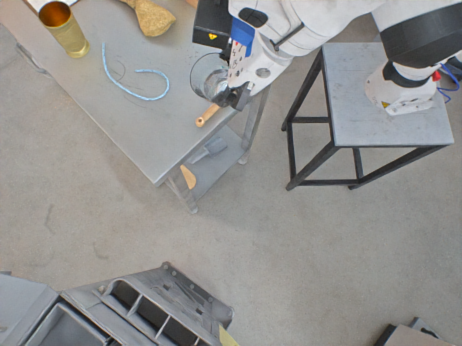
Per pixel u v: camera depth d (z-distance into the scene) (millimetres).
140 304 595
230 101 444
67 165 1608
